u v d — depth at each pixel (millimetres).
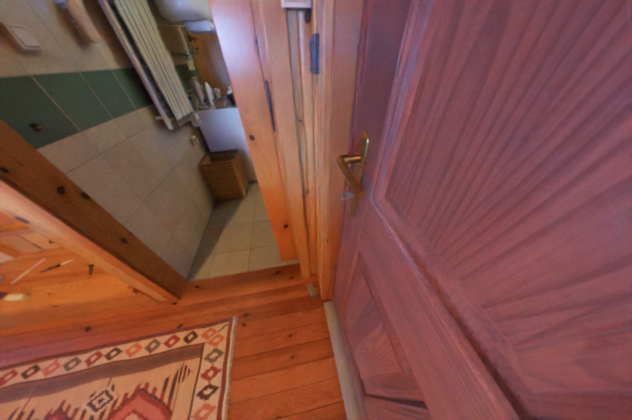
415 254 251
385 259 323
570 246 96
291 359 881
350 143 408
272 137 692
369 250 394
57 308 939
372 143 311
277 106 482
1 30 498
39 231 611
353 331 661
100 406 750
